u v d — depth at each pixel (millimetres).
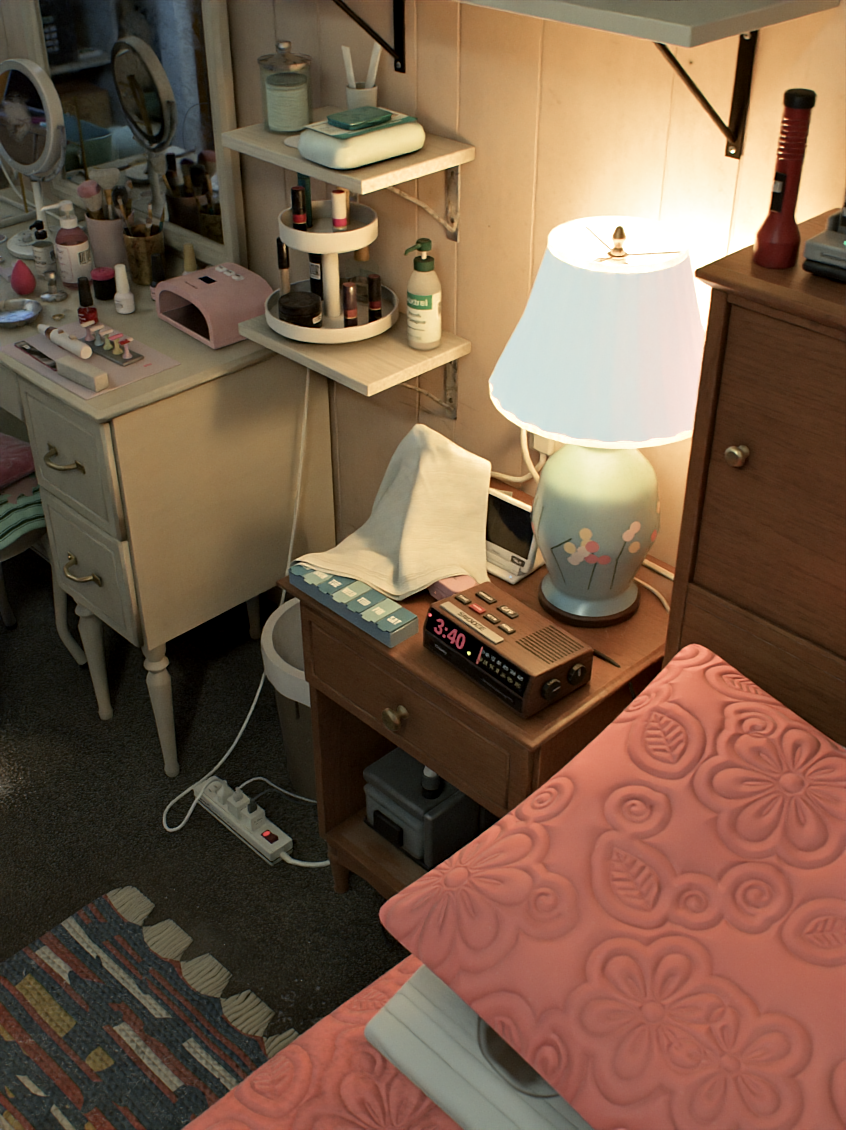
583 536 1555
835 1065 974
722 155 1461
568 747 1562
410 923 1179
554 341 1422
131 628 2100
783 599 1357
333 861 2040
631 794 1189
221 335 2018
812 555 1307
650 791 1188
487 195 1749
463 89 1705
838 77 1327
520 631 1545
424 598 1700
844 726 1358
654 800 1181
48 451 2059
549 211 1680
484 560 1744
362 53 1815
